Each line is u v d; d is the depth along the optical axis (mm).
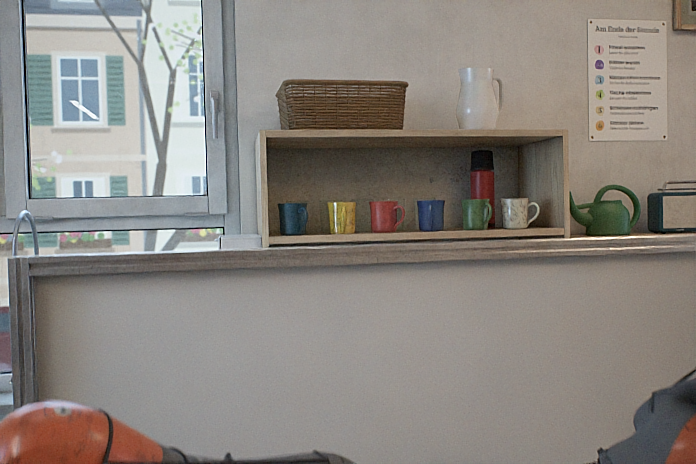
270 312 1510
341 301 1536
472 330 1590
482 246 1547
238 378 1502
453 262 1578
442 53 2258
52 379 1436
